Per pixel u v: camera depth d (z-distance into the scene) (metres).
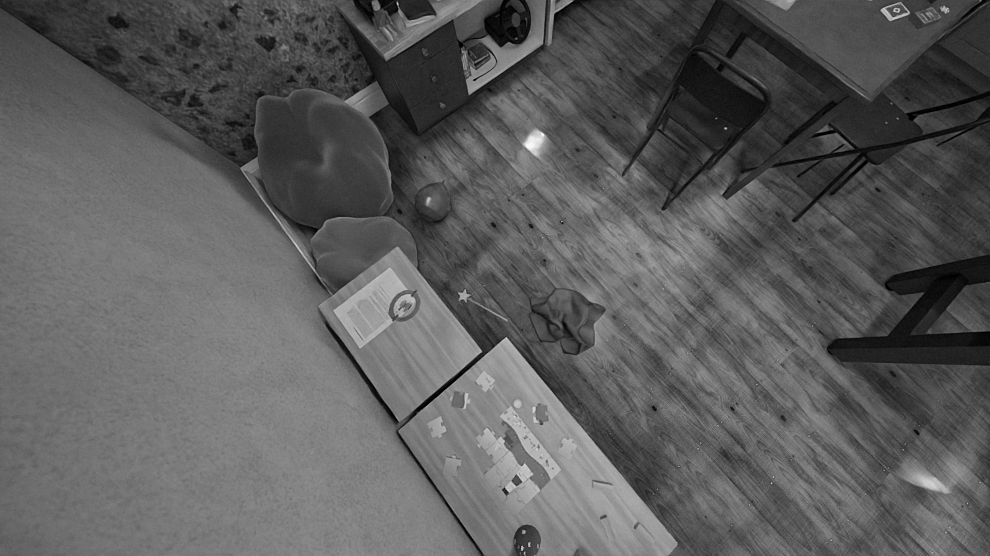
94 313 0.531
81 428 0.416
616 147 1.837
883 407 1.493
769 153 1.828
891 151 1.306
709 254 1.678
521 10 1.875
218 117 1.421
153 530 0.405
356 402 1.013
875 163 1.299
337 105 1.390
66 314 0.495
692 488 1.410
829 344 1.564
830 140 1.849
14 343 0.419
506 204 1.749
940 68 1.977
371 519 0.724
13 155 0.609
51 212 0.593
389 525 0.758
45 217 0.576
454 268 1.659
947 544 1.359
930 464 1.434
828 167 1.806
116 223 0.704
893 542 1.361
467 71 1.799
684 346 1.562
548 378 1.525
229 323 0.782
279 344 0.889
